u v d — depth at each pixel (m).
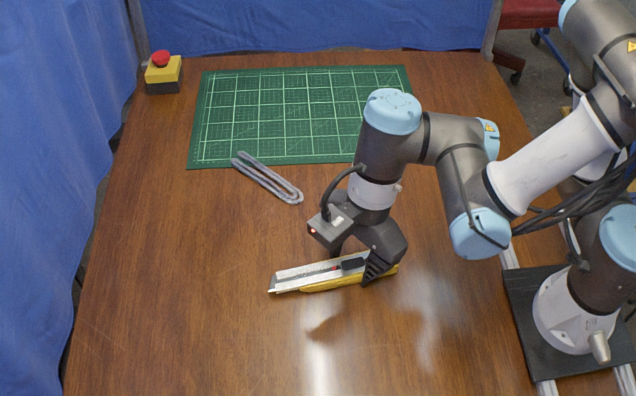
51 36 0.643
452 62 1.111
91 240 1.749
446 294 0.718
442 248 0.772
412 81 1.057
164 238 0.780
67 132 0.719
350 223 0.594
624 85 0.371
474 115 0.986
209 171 0.877
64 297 0.666
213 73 1.067
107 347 0.653
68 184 0.704
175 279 0.731
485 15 1.087
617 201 0.546
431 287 0.726
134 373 0.630
